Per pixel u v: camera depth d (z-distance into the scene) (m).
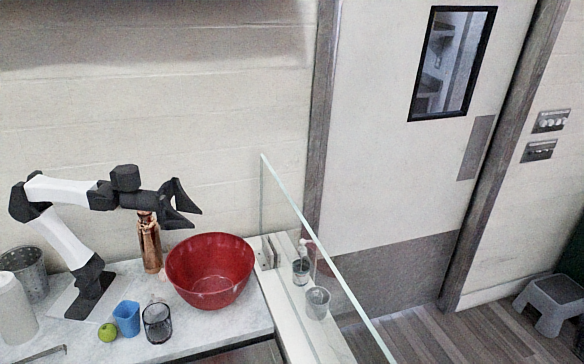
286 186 1.538
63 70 1.078
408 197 1.916
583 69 1.781
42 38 1.025
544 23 1.593
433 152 1.822
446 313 2.442
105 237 1.378
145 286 1.331
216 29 1.161
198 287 1.331
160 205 0.982
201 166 1.368
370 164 1.727
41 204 1.115
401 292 2.300
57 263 1.364
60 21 1.020
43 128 1.134
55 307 1.227
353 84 1.496
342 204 1.789
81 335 1.156
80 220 1.314
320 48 1.292
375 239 1.988
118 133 1.214
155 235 1.309
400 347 2.225
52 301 1.259
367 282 2.140
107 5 1.038
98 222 1.341
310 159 1.502
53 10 1.003
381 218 1.925
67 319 1.196
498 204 2.073
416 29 1.471
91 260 1.209
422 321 2.389
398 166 1.790
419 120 1.692
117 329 1.179
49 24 1.015
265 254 1.465
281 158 1.465
